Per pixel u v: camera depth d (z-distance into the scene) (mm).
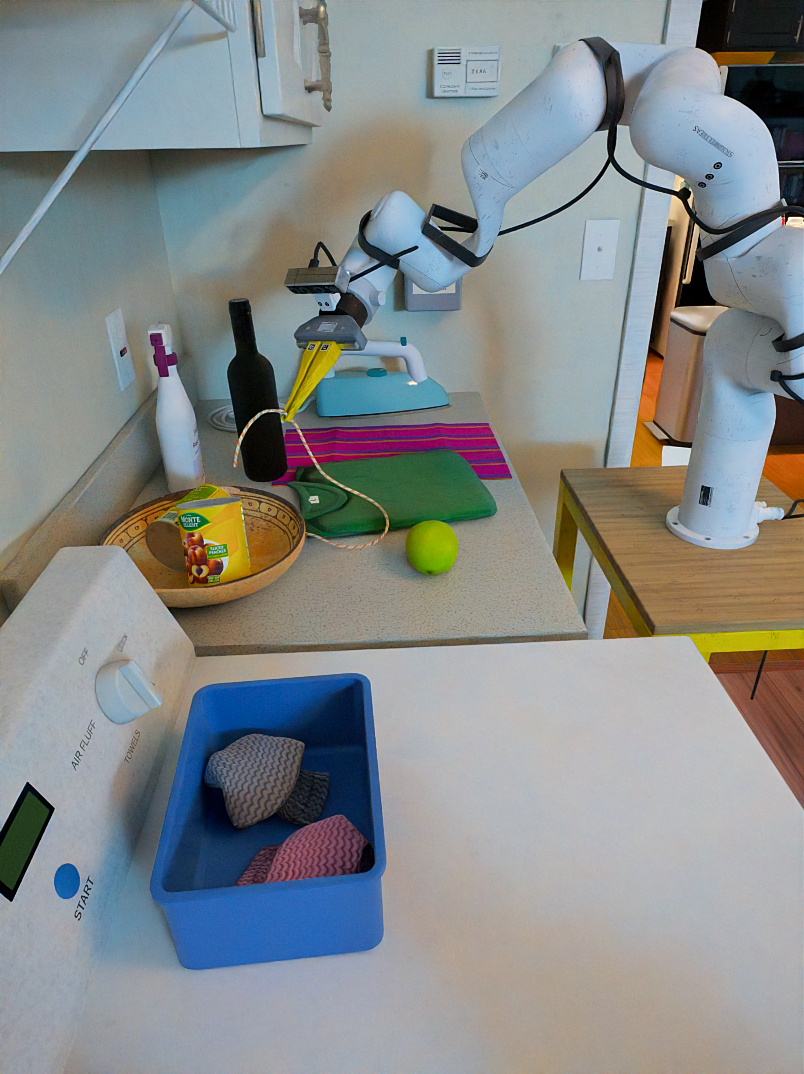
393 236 917
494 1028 438
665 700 690
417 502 1058
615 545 988
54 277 895
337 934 464
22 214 818
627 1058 423
